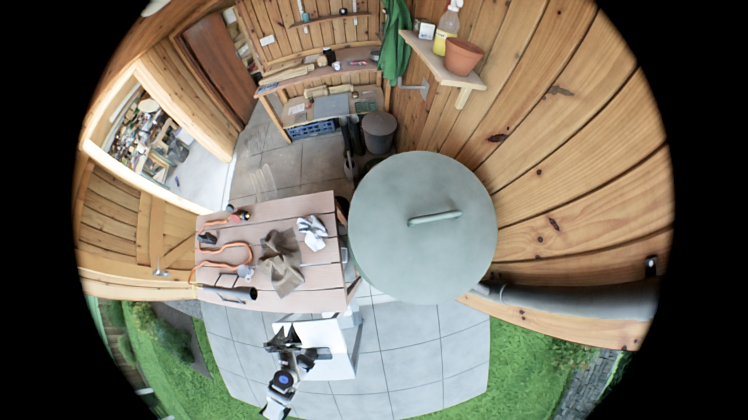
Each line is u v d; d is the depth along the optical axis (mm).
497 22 204
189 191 1796
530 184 328
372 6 894
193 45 574
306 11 828
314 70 1191
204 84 1072
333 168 1840
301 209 724
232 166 1892
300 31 1030
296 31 1016
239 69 1579
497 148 437
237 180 1822
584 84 88
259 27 811
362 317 1393
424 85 816
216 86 1267
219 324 1252
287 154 1912
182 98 830
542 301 220
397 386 1130
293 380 253
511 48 223
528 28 134
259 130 2065
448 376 1139
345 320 1170
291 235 688
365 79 1816
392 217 410
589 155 138
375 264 384
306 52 1283
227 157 1823
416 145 1207
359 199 433
